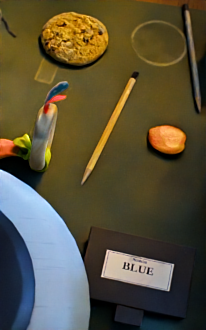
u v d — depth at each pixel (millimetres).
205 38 911
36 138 745
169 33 909
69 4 917
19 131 824
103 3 922
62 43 865
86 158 815
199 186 812
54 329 419
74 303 433
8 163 804
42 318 420
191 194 806
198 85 867
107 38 886
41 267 435
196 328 735
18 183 473
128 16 916
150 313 735
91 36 875
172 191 806
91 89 859
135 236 760
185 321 738
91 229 759
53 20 886
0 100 841
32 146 749
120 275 738
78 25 879
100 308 736
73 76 865
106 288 730
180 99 864
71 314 428
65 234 460
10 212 449
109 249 750
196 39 909
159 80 874
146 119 846
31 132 825
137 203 795
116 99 855
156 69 881
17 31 889
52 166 807
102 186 801
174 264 749
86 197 793
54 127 804
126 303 725
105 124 838
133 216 788
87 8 916
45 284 430
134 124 842
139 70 878
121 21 911
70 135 827
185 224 789
